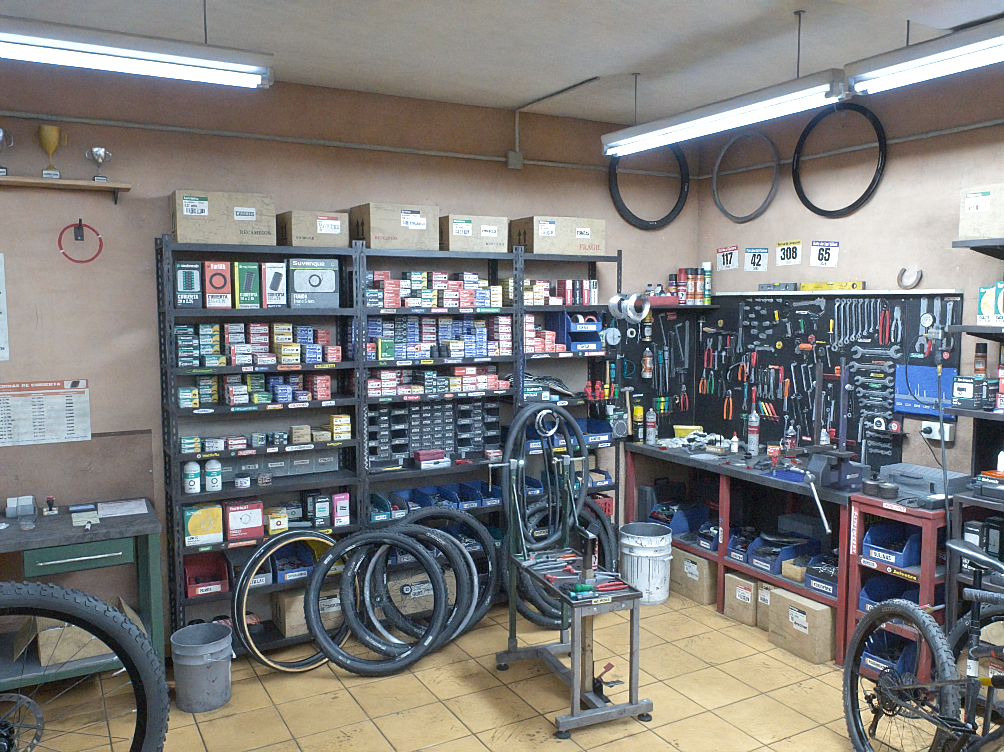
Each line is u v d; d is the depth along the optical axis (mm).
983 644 3677
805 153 5037
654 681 4074
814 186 4991
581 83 4431
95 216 4035
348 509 4478
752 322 5414
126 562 3671
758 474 4641
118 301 4114
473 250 4708
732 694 3938
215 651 3768
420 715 3742
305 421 4614
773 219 5279
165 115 4150
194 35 3647
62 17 3414
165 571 4322
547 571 3955
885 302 4582
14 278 3891
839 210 4784
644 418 5763
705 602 5078
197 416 4333
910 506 3854
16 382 3926
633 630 3638
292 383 4441
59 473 4047
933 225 4342
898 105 4485
